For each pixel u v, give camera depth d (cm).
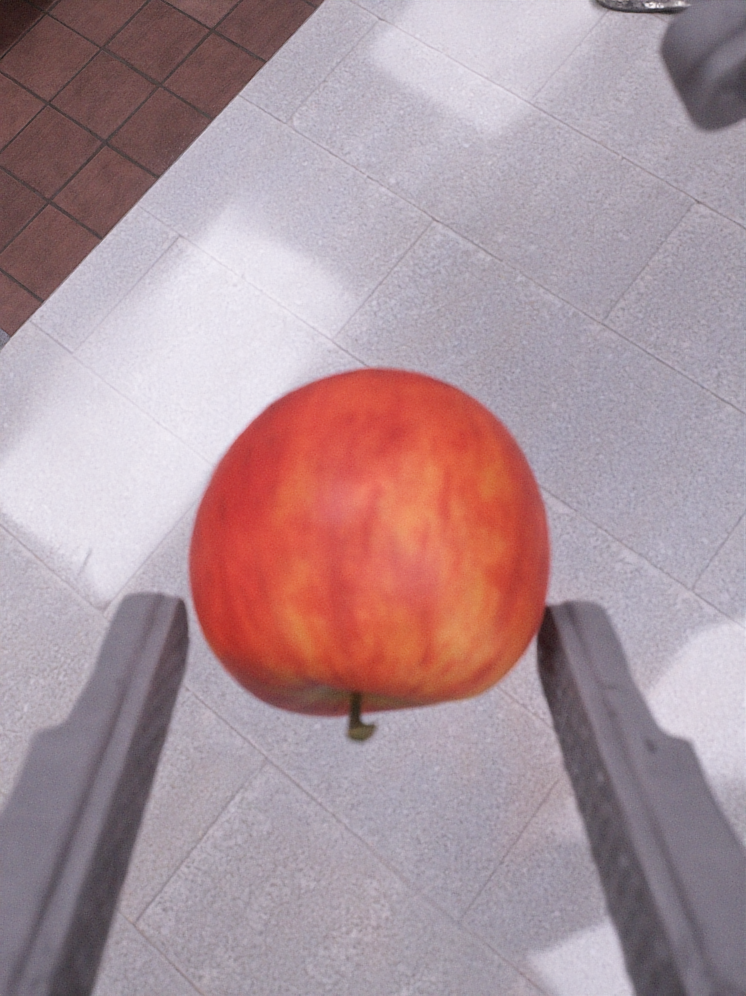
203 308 31.9
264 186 33.2
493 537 11.7
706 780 10.6
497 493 12.0
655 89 33.0
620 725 11.4
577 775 12.1
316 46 34.9
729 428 28.9
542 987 24.6
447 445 12.0
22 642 28.8
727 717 26.3
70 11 153.7
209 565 12.7
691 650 26.9
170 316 31.9
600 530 28.3
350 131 33.6
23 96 149.1
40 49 151.7
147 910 26.1
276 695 13.1
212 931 25.8
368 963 25.2
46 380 31.6
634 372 29.7
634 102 32.9
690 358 29.7
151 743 12.1
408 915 25.5
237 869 26.2
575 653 12.9
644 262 30.9
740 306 30.1
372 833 26.2
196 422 30.6
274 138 33.8
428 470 11.6
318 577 11.3
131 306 32.2
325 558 11.3
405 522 11.3
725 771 25.9
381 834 26.2
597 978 24.6
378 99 33.9
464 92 33.7
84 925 9.1
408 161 33.0
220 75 146.7
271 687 12.8
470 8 34.8
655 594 27.5
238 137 34.0
